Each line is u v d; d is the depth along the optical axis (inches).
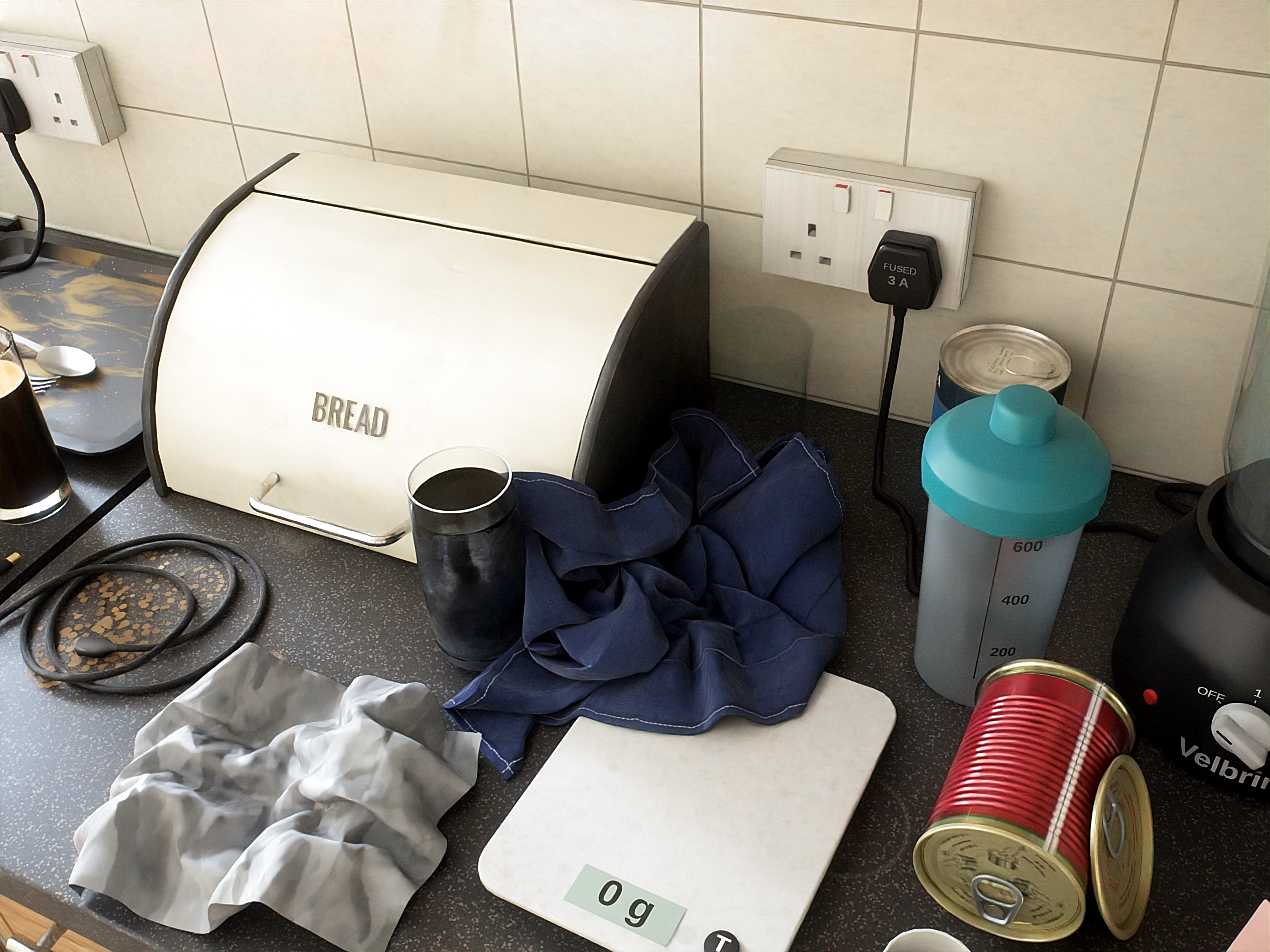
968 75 31.55
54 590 34.07
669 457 34.57
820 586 31.59
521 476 30.06
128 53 43.77
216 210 36.49
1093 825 23.68
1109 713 25.56
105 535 35.89
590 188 38.69
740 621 31.33
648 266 32.91
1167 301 32.80
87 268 48.06
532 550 29.85
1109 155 31.20
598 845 26.33
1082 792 24.12
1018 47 30.60
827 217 34.20
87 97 44.16
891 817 27.41
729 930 24.66
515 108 38.12
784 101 34.16
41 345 43.85
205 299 35.15
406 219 39.10
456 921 25.83
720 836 26.38
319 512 34.60
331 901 25.11
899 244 33.01
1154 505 35.13
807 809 26.82
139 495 37.27
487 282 33.17
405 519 33.28
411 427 32.51
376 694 29.03
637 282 32.43
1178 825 26.91
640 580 30.53
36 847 27.60
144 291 46.53
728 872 25.69
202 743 28.38
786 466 32.80
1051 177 32.19
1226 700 25.97
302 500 34.64
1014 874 23.99
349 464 33.42
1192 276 32.11
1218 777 27.03
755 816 26.74
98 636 32.71
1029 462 25.38
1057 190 32.32
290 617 33.00
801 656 29.69
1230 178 30.24
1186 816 27.08
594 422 30.59
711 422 34.84
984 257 34.34
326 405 33.43
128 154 46.90
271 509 33.10
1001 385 32.55
